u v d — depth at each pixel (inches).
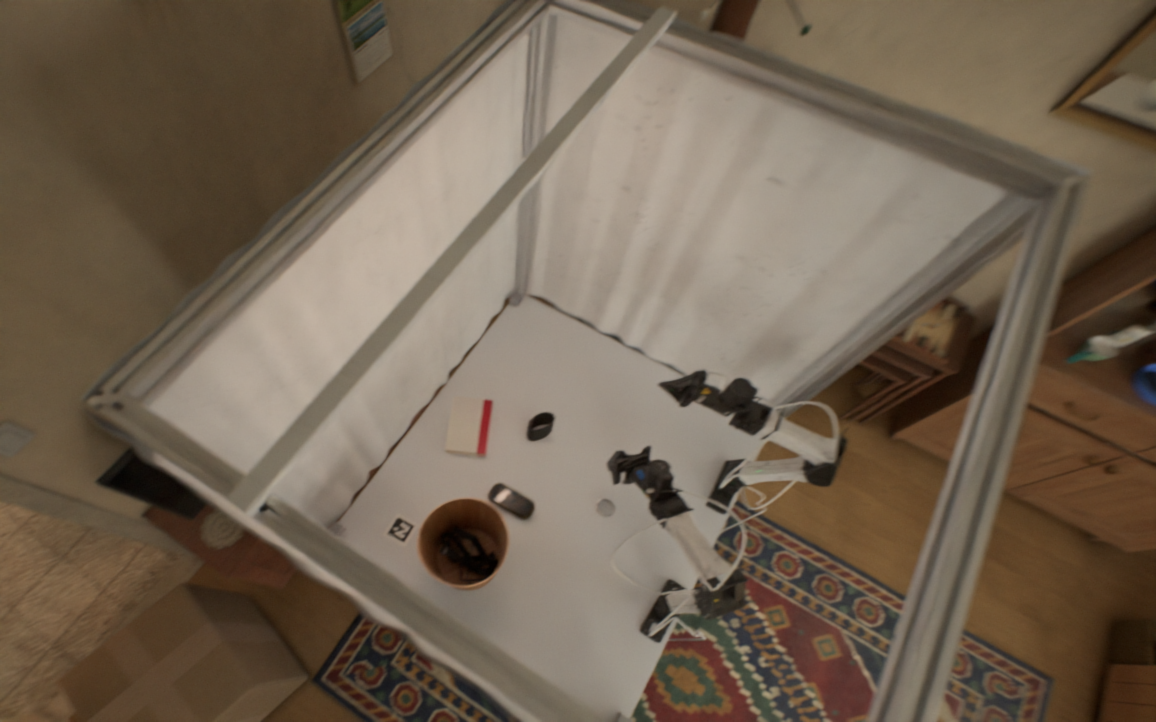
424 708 81.90
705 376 48.60
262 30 49.93
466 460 64.34
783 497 96.02
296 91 56.63
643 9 37.82
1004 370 26.25
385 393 54.68
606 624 57.17
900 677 21.14
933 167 35.85
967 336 83.43
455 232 49.43
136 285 52.71
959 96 65.69
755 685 83.69
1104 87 57.92
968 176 35.16
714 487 62.92
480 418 65.30
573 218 58.05
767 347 57.58
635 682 54.98
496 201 29.37
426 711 81.74
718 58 36.06
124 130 44.37
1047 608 88.96
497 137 47.11
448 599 58.00
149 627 66.90
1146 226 65.72
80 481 59.48
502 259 63.40
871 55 67.23
